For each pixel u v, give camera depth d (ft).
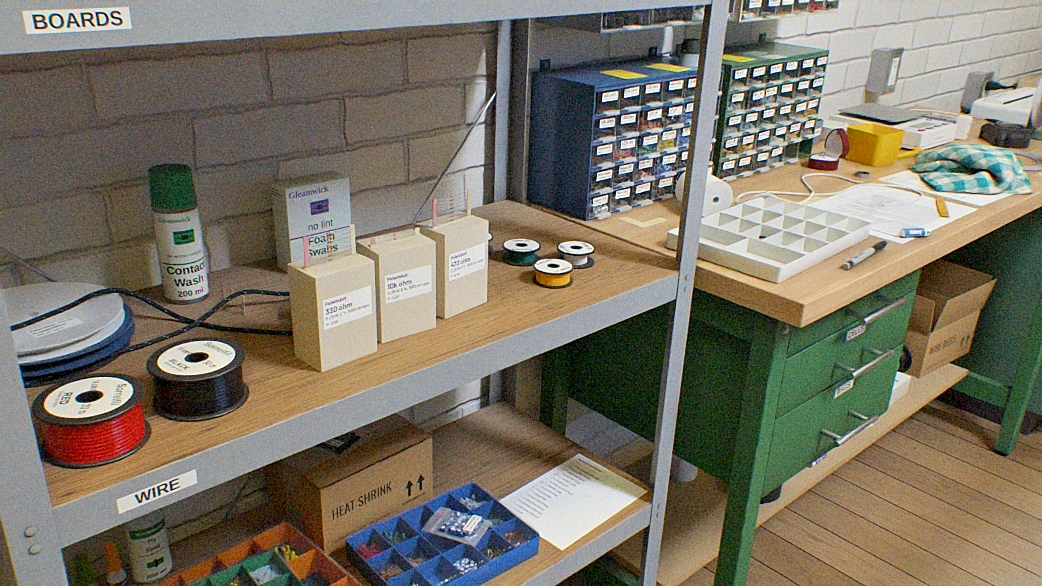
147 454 2.634
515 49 4.670
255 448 2.787
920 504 7.575
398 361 3.213
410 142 4.511
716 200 5.008
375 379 3.088
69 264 3.561
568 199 4.969
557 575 4.248
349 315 3.124
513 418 5.367
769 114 5.820
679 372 4.390
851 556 6.929
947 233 4.937
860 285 4.323
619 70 5.046
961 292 8.574
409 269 3.296
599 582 5.808
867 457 8.198
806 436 4.920
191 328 3.371
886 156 6.197
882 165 6.221
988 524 7.363
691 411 4.974
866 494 7.675
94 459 2.576
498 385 5.499
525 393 5.824
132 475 2.538
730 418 4.779
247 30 2.326
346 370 3.139
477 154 4.848
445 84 4.542
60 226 3.490
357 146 4.302
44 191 3.408
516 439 5.158
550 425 5.723
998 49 9.315
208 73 3.688
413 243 3.298
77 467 2.555
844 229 4.879
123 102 3.497
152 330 3.371
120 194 3.606
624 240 4.686
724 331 4.506
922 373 8.121
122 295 3.649
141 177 3.641
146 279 3.798
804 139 6.260
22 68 3.223
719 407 4.816
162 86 3.579
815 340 4.586
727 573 4.908
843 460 6.885
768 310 4.133
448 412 5.375
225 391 2.836
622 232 4.769
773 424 4.560
